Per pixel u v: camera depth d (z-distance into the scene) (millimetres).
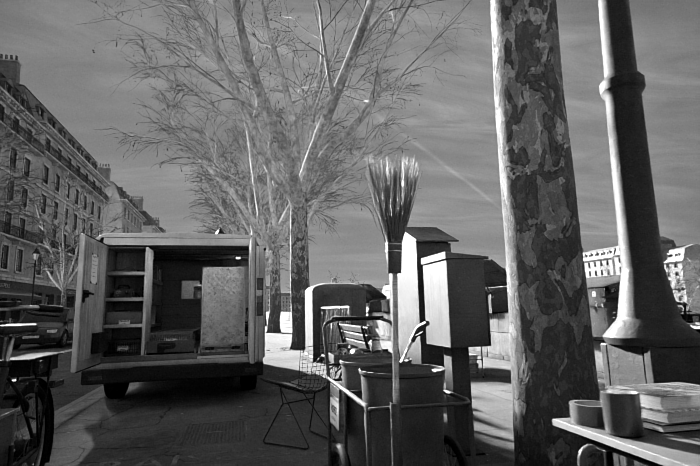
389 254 2075
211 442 3934
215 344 5773
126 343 5986
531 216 2755
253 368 5662
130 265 6133
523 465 2617
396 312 2050
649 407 1222
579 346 2592
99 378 5309
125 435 4256
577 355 2579
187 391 6518
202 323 5732
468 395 3552
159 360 5622
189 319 8057
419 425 2097
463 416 3519
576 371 2566
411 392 2105
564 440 2509
